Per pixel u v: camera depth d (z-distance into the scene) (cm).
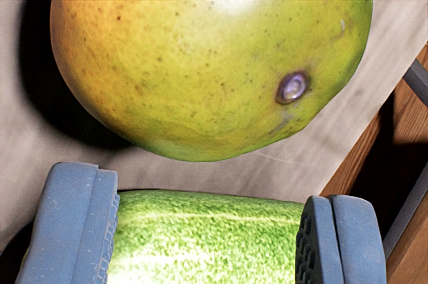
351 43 20.5
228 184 32.5
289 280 29.2
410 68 117.1
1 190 27.9
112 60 19.2
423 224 117.4
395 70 31.9
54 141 27.4
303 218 15.0
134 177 30.1
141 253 26.2
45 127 26.8
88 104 20.8
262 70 19.4
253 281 28.2
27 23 24.0
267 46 19.1
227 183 32.4
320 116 32.0
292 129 21.6
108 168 29.2
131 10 18.6
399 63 31.8
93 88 20.1
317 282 13.4
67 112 26.8
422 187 116.8
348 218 14.2
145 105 19.6
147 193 28.4
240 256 28.1
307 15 19.3
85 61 19.8
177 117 19.7
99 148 28.4
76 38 19.8
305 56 19.9
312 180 34.5
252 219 29.4
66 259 12.5
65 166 14.5
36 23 24.1
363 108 32.7
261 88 19.7
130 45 18.8
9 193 28.1
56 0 20.4
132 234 26.4
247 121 20.1
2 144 26.6
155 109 19.6
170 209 27.6
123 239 26.2
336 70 20.6
